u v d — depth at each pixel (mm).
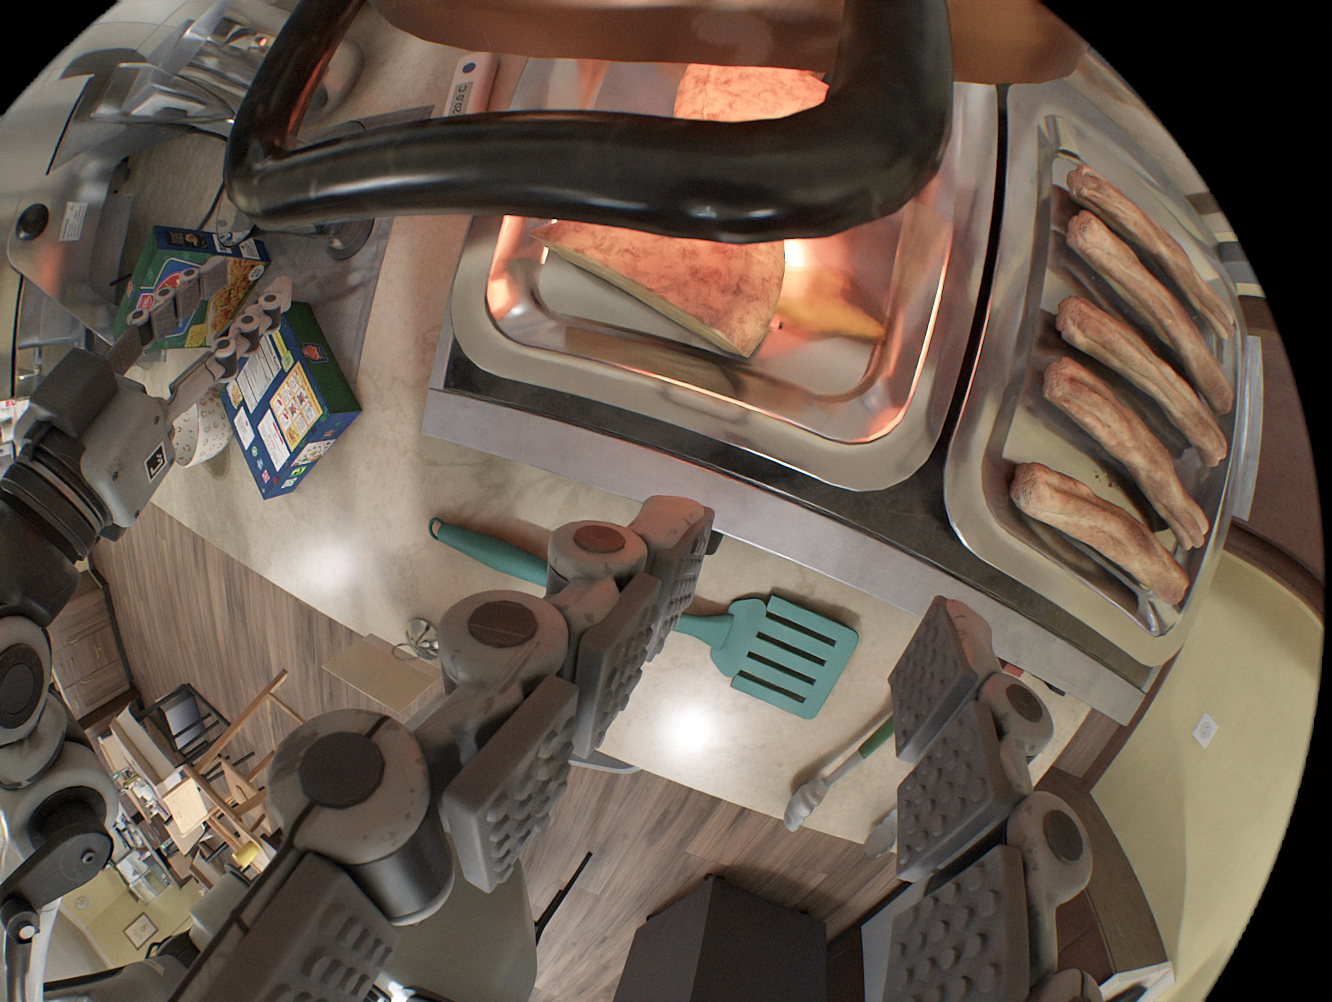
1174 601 113
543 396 234
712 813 1460
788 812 316
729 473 219
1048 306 123
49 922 100
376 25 188
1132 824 601
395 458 344
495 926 465
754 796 346
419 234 271
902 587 206
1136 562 122
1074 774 938
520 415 242
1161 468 98
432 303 289
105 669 3009
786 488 211
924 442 163
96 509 133
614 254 158
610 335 204
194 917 371
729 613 299
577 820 1674
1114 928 360
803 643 282
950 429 171
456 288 206
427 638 386
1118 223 66
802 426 182
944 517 186
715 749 342
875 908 1381
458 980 389
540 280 210
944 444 174
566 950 2150
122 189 350
